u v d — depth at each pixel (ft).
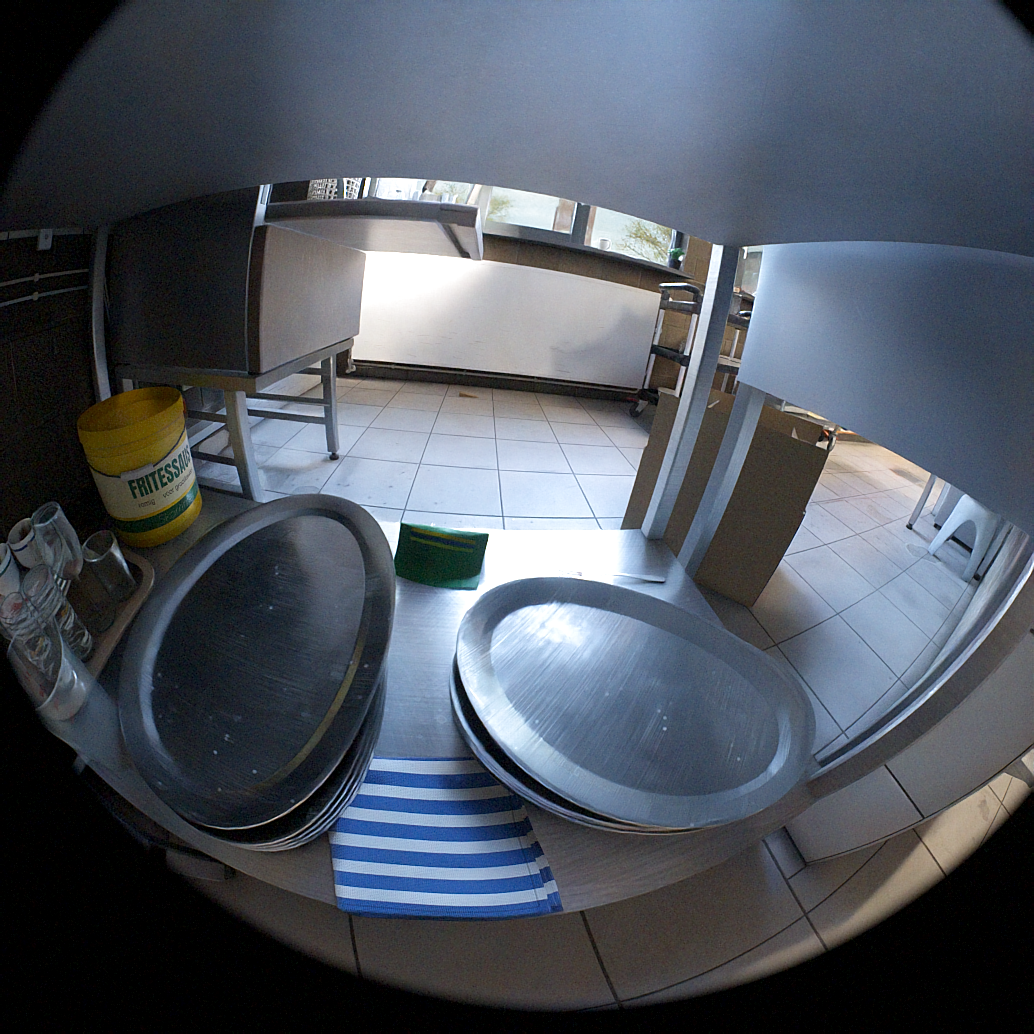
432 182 5.746
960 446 0.628
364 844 0.304
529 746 0.700
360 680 0.771
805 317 1.398
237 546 1.109
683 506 2.745
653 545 2.208
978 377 0.563
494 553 1.905
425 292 6.295
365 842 0.313
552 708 0.864
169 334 1.303
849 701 1.305
